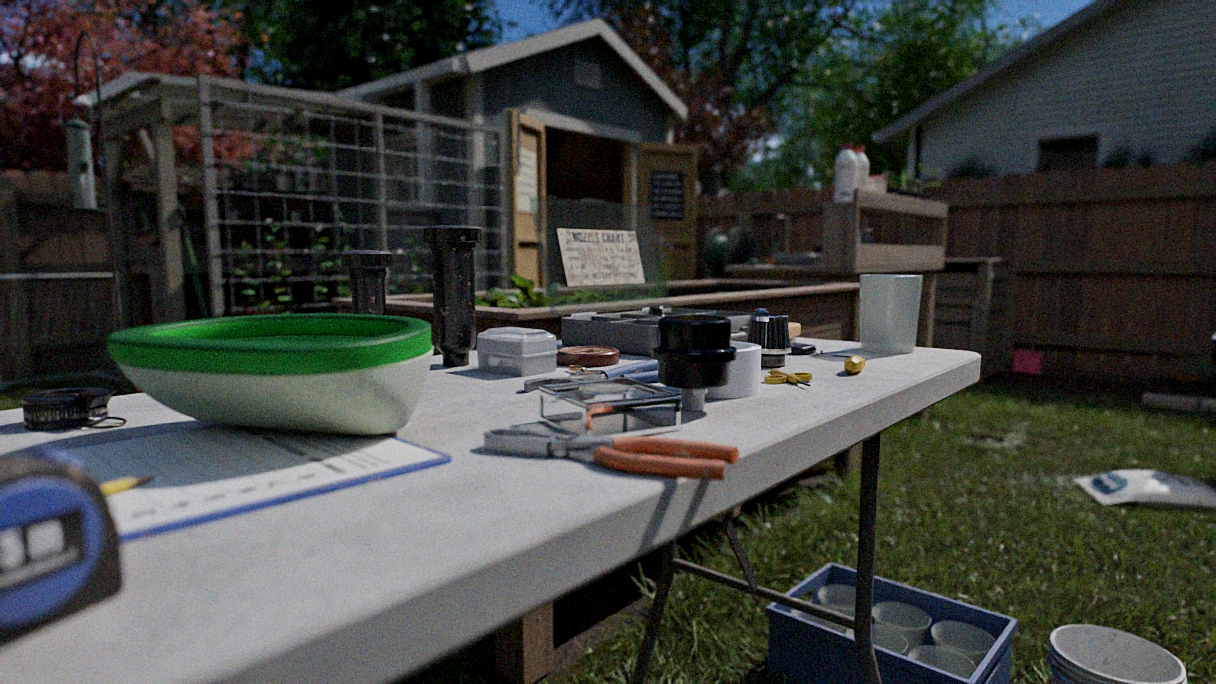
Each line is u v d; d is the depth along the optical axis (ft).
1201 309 15.605
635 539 1.442
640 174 21.917
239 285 20.798
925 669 4.166
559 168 26.838
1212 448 10.800
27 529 0.878
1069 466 9.852
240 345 1.581
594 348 3.266
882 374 2.880
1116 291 16.566
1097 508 8.251
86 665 0.839
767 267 10.140
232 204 19.722
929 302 12.194
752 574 3.973
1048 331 17.536
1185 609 5.897
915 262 11.139
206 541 1.204
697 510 1.612
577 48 19.927
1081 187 16.818
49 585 0.906
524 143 17.836
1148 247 16.106
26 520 0.877
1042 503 7.799
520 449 1.719
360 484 1.497
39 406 1.962
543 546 1.240
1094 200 16.576
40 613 0.898
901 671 4.286
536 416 2.137
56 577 0.914
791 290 7.297
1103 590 6.234
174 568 1.100
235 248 19.874
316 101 11.265
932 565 6.742
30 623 0.897
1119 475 8.751
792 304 7.551
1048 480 9.236
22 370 16.930
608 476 1.555
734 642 5.138
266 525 1.275
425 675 4.988
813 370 2.984
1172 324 15.956
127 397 2.437
